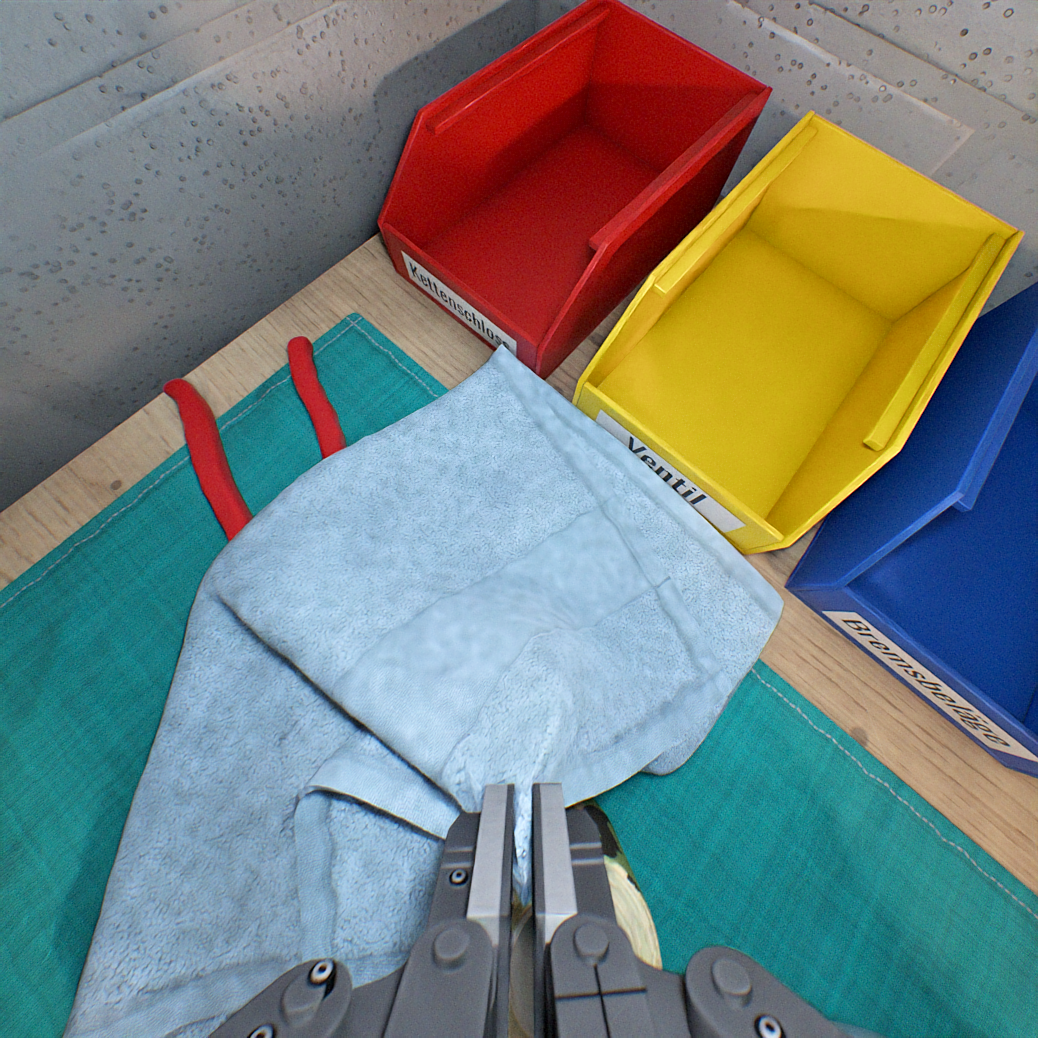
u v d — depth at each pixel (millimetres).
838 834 179
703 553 212
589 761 134
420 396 234
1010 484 235
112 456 216
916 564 217
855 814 182
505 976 74
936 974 166
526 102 254
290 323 247
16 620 188
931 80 202
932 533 223
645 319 221
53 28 149
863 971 165
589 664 160
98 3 153
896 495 185
